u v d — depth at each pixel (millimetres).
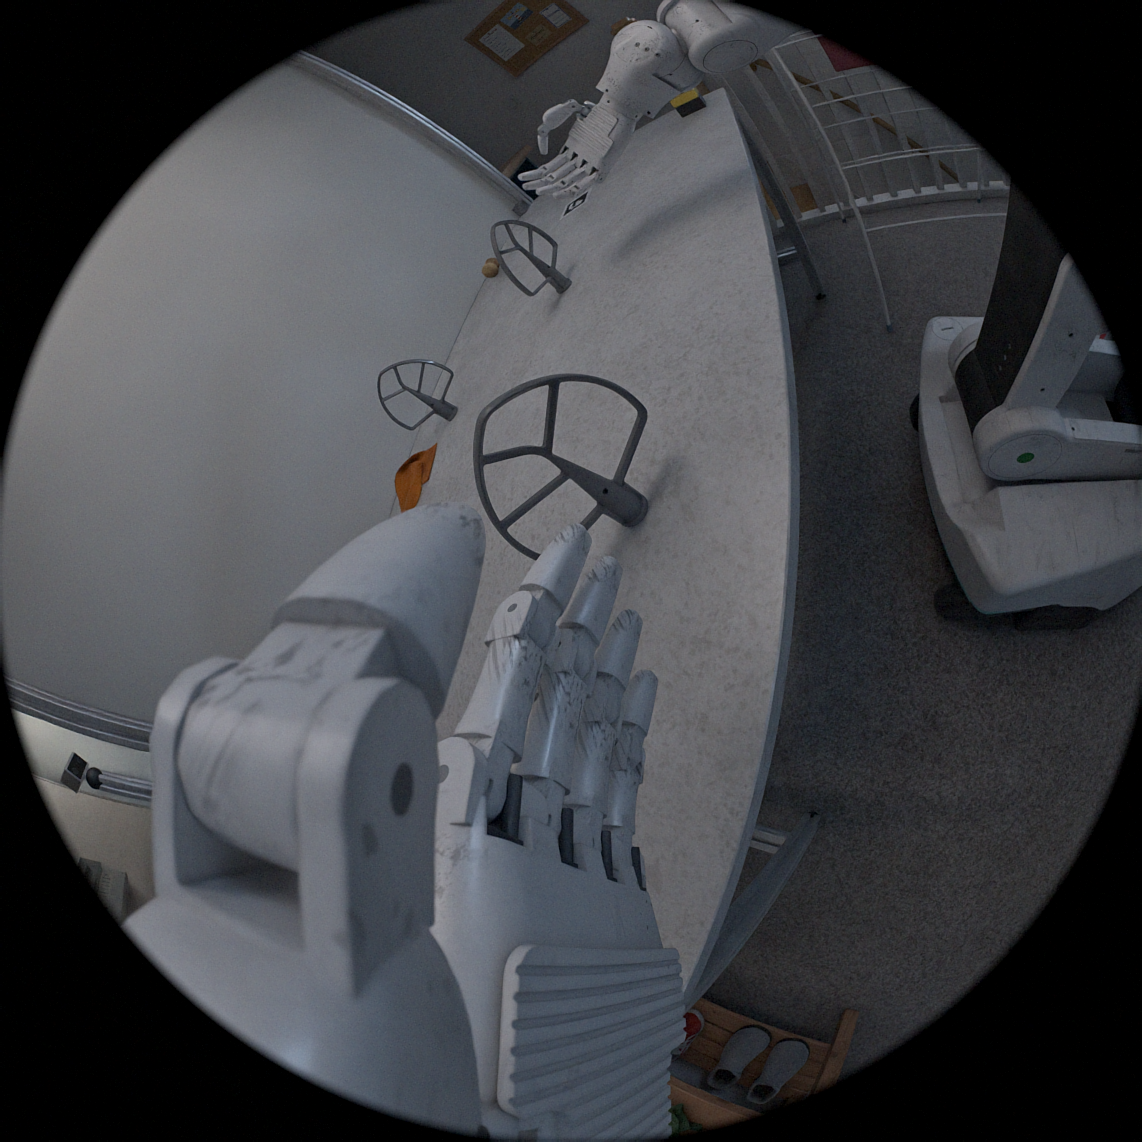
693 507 289
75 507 305
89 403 302
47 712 225
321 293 605
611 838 91
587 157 334
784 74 527
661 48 170
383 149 618
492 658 87
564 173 361
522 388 221
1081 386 258
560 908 52
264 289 516
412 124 641
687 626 266
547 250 673
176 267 367
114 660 358
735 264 322
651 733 259
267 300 526
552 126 303
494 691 79
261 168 419
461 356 771
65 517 290
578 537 118
